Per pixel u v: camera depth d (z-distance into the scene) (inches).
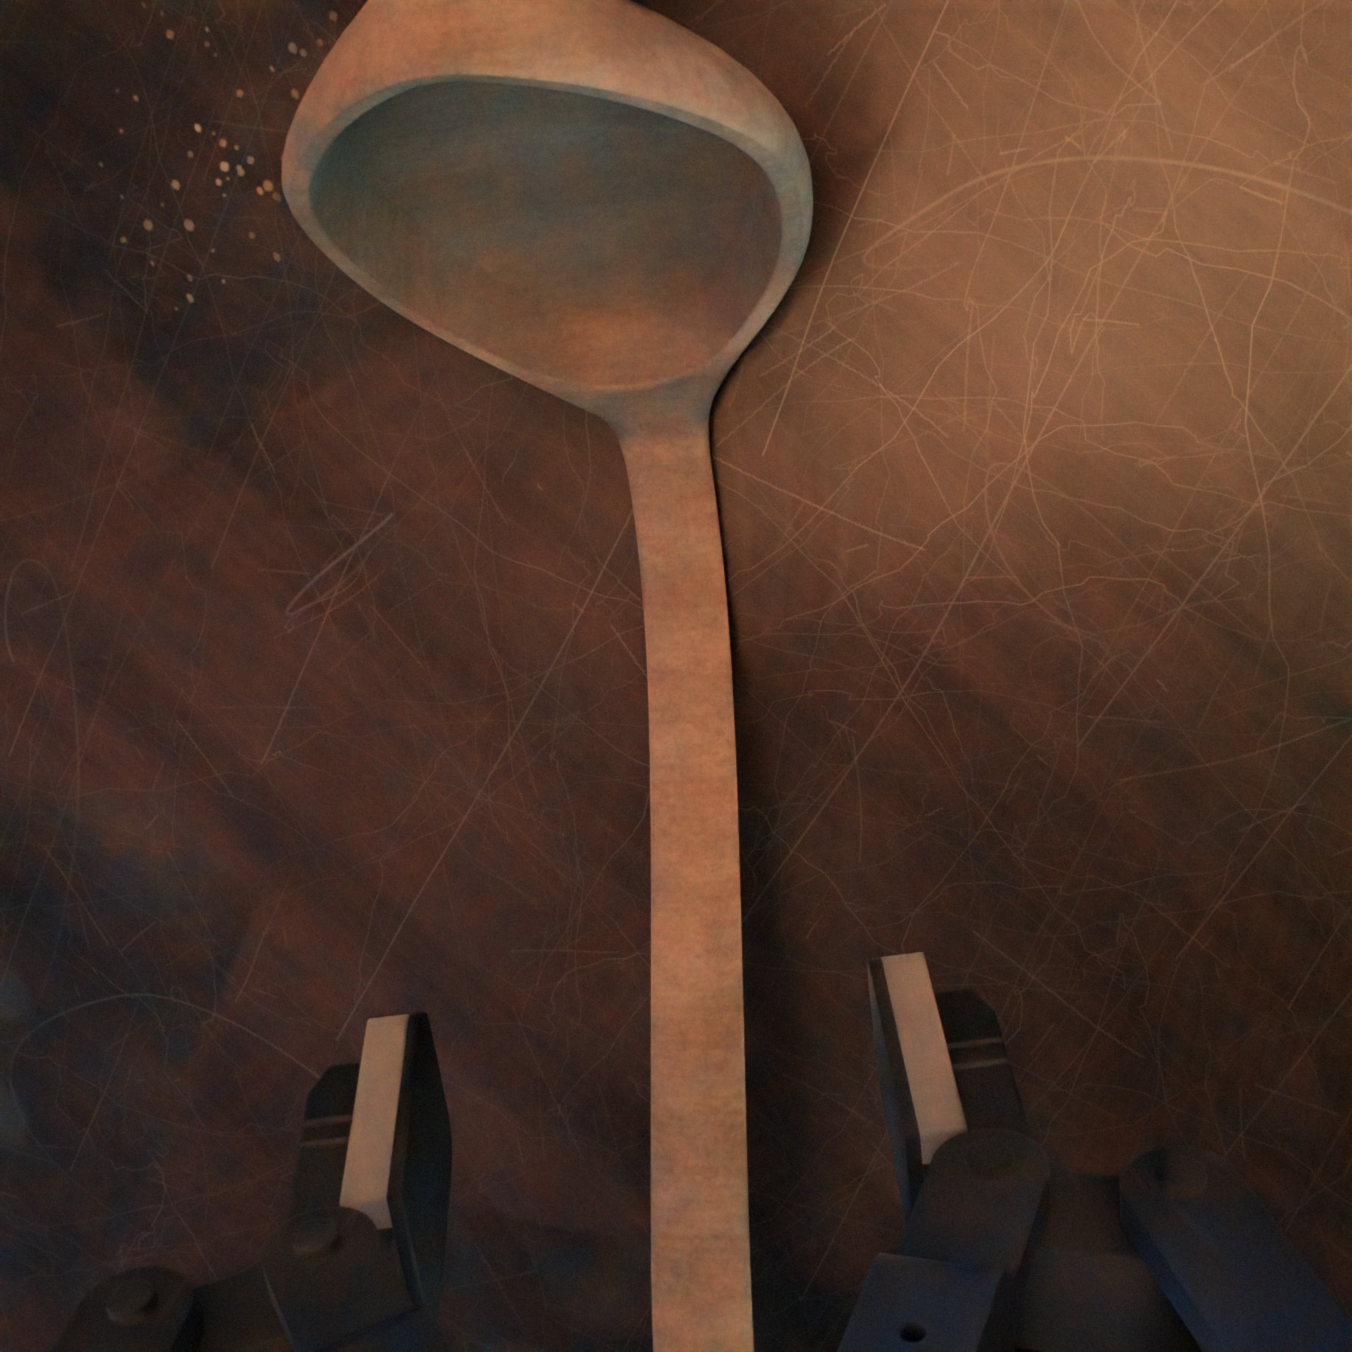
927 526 14.63
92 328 15.69
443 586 15.60
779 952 15.78
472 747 15.91
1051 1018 15.42
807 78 13.99
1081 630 14.58
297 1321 8.58
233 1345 8.79
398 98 12.34
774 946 15.78
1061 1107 15.60
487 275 13.89
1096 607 14.51
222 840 16.64
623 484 15.06
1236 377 13.88
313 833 16.43
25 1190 18.04
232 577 15.98
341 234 13.03
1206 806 14.72
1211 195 13.60
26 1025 17.57
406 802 16.17
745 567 15.02
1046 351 14.11
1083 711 14.73
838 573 14.87
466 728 15.88
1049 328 14.07
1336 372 13.72
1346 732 14.35
